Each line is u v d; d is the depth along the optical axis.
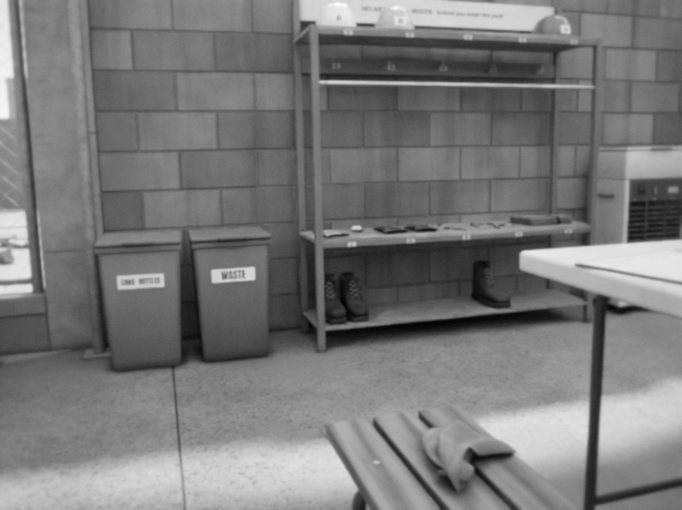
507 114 3.711
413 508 0.908
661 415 2.262
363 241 3.069
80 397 2.549
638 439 2.079
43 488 1.836
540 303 3.495
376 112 3.488
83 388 2.650
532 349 3.066
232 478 1.885
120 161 3.140
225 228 3.188
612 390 2.514
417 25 3.399
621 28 3.851
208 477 1.893
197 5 3.139
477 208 3.743
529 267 1.351
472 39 3.080
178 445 2.131
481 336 3.303
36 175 3.037
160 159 3.193
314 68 2.880
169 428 2.244
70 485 1.852
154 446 2.103
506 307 3.391
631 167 3.526
